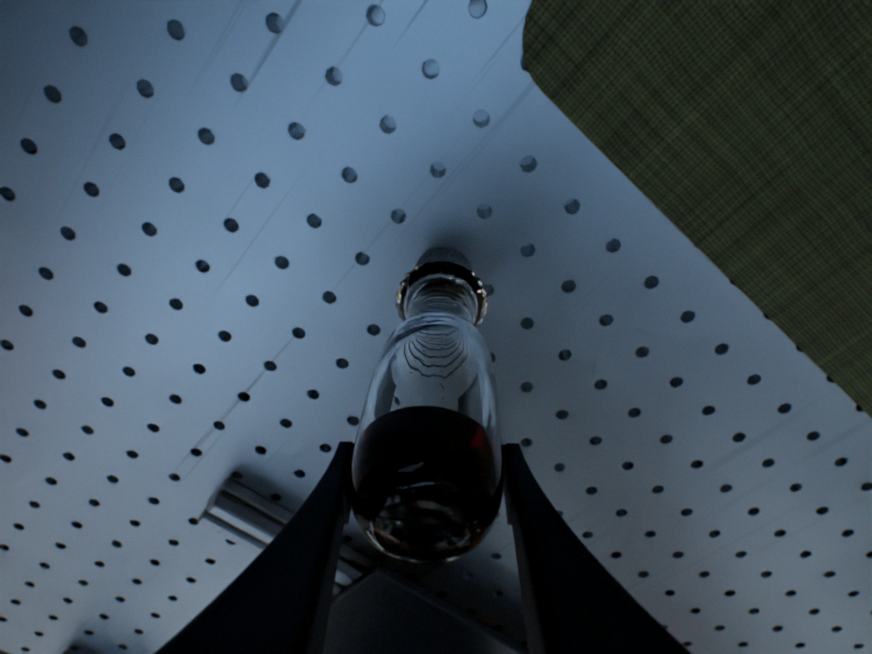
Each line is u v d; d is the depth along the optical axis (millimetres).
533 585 108
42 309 253
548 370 260
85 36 204
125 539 332
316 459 294
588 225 223
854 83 193
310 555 111
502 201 220
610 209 220
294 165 215
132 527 326
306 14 189
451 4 186
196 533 327
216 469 300
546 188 216
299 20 190
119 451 296
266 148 213
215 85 202
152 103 206
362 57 195
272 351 260
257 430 285
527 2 185
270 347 259
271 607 101
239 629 97
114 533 329
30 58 200
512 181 215
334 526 120
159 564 343
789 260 226
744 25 185
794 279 230
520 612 354
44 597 363
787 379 257
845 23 184
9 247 238
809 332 242
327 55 196
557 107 201
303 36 193
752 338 247
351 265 236
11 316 255
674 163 208
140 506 317
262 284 242
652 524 309
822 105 197
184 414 281
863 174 208
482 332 250
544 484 297
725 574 328
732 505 299
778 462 283
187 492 310
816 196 213
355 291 242
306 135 210
